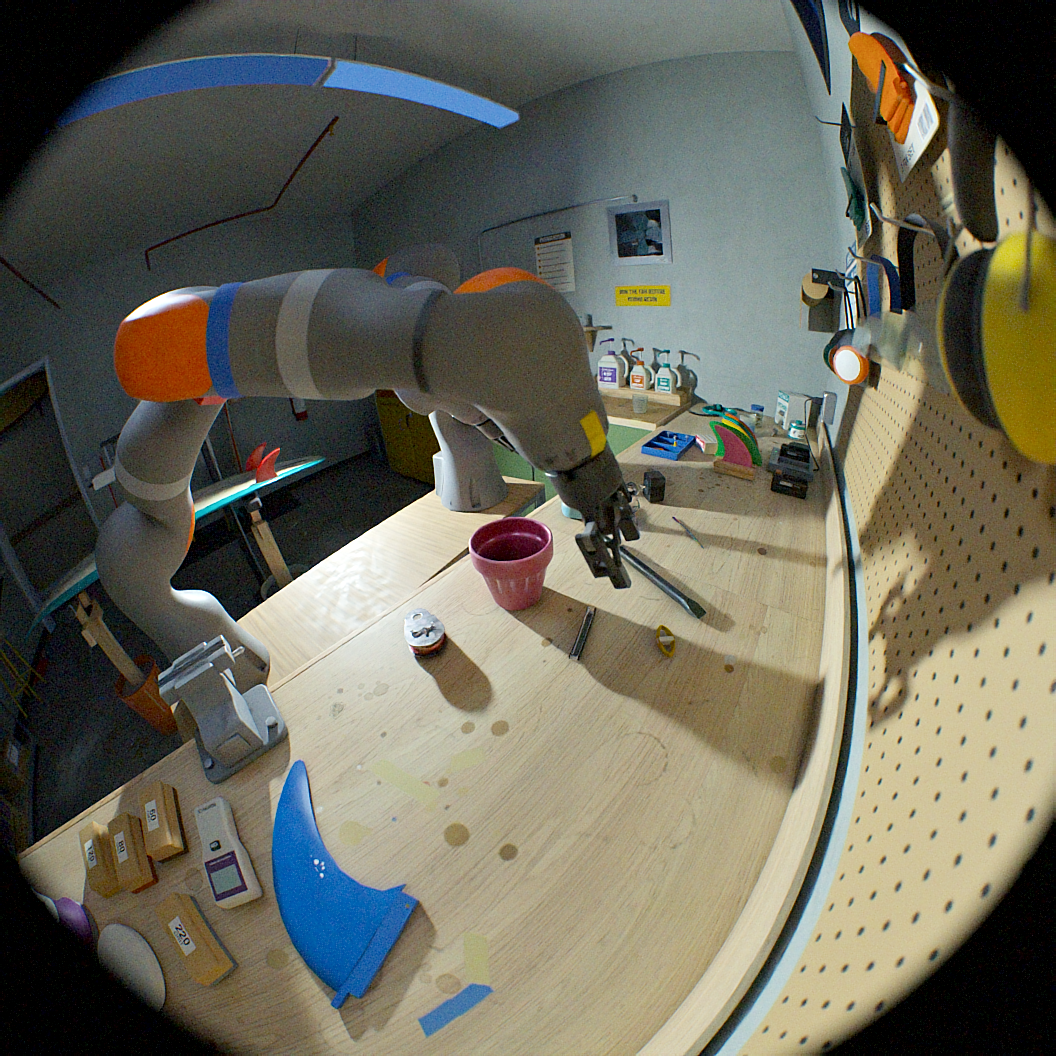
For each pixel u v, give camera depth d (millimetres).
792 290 1279
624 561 736
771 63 520
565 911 227
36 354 972
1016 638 57
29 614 1208
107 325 1560
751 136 921
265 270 2666
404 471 3567
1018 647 53
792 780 298
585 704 464
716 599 607
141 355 194
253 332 240
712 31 477
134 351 189
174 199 1210
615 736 414
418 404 613
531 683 504
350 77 686
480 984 153
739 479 1024
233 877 193
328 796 343
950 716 94
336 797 343
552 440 327
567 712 456
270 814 303
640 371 1952
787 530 763
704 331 1711
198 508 1124
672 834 287
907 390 285
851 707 294
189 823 249
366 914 210
